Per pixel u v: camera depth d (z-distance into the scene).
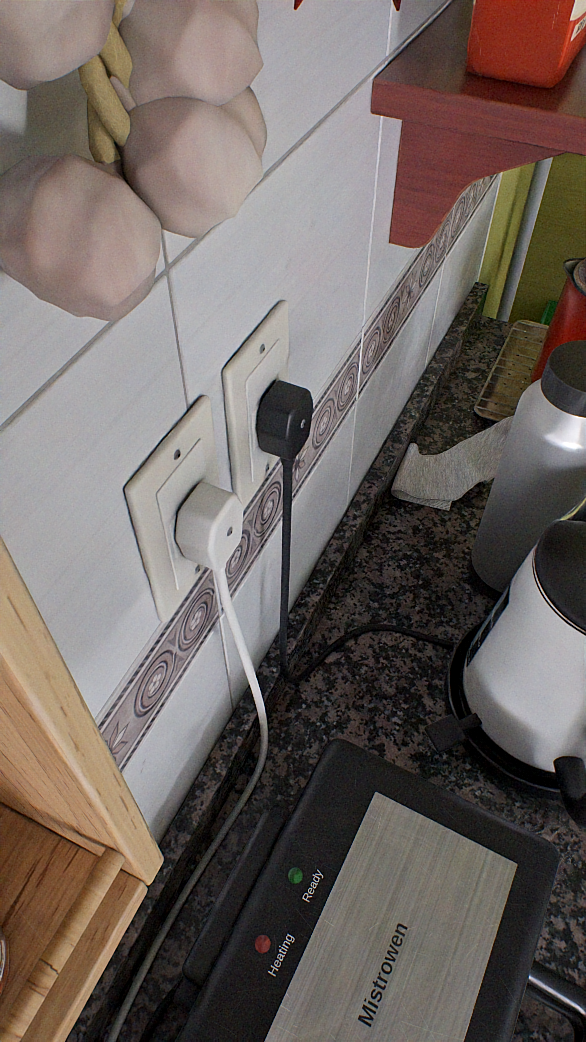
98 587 0.339
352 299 0.544
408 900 0.491
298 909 0.489
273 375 0.429
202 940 0.492
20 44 0.146
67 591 0.315
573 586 0.504
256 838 0.532
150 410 0.327
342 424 0.644
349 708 0.683
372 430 0.759
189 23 0.175
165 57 0.178
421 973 0.465
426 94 0.424
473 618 0.744
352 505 0.774
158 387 0.327
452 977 0.463
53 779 0.201
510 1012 0.454
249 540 0.514
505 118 0.415
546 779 0.627
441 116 0.429
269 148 0.346
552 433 0.576
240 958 0.471
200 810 0.576
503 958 0.471
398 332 0.713
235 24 0.179
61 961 0.225
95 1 0.152
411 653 0.719
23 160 0.187
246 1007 0.455
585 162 1.281
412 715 0.679
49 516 0.284
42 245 0.178
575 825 0.617
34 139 0.213
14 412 0.247
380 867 0.504
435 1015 0.451
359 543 0.793
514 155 0.490
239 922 0.487
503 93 0.418
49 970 0.222
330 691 0.694
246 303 0.380
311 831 0.520
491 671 0.599
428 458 0.881
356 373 0.624
